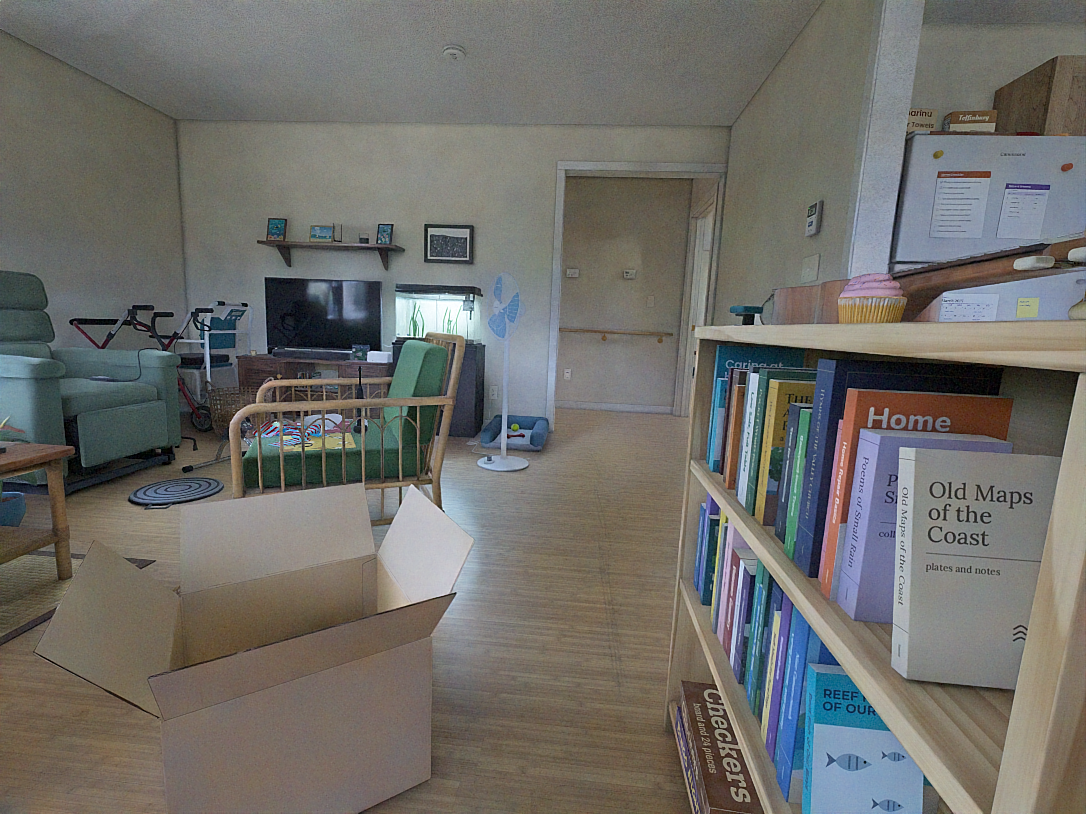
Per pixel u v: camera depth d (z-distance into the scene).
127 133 3.653
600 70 3.007
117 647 0.752
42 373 2.138
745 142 3.350
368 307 3.920
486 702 1.171
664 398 5.360
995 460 0.375
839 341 0.434
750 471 0.722
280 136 4.013
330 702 0.838
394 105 3.622
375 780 0.906
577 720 1.129
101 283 3.517
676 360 5.291
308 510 1.216
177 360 2.841
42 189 3.110
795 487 0.573
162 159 3.960
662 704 1.189
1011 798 0.253
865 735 0.505
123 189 3.645
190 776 0.738
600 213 5.145
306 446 1.783
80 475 2.470
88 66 3.246
